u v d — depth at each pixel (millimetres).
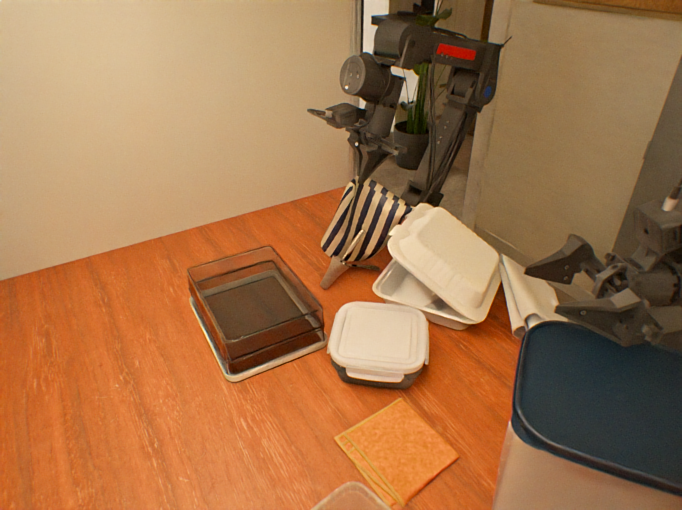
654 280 551
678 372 517
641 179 1471
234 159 1186
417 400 764
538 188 2369
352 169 1374
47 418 736
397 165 3710
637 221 547
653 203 533
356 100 1276
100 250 1114
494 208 2663
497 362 831
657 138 1398
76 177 1015
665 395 491
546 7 2065
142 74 991
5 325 911
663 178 1415
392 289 985
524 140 2360
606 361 530
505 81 2357
